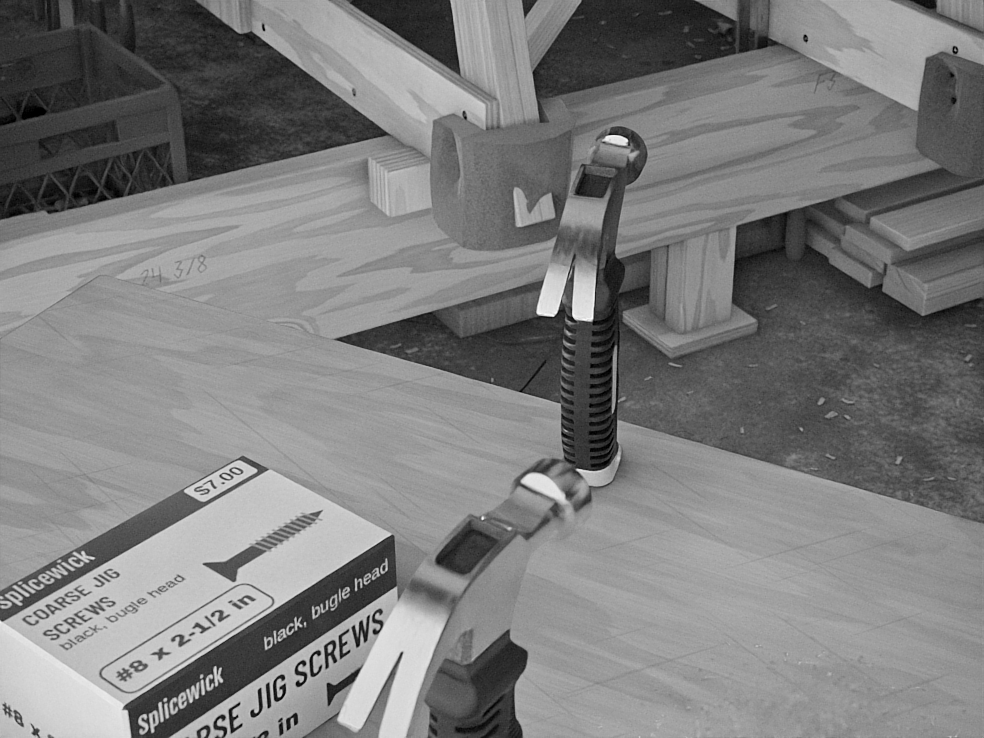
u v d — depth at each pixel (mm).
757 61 2498
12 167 2676
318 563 672
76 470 841
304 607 660
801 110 2568
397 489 826
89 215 2108
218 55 3645
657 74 2461
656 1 3892
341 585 672
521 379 2580
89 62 3010
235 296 2235
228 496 709
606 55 3630
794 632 738
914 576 769
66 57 2999
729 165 2545
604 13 3832
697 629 740
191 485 716
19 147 2668
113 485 831
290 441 861
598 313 766
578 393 786
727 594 759
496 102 2064
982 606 751
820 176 2642
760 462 843
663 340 2633
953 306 2751
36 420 878
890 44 2356
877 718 694
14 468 843
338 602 674
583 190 751
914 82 2336
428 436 863
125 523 694
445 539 542
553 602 756
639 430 866
